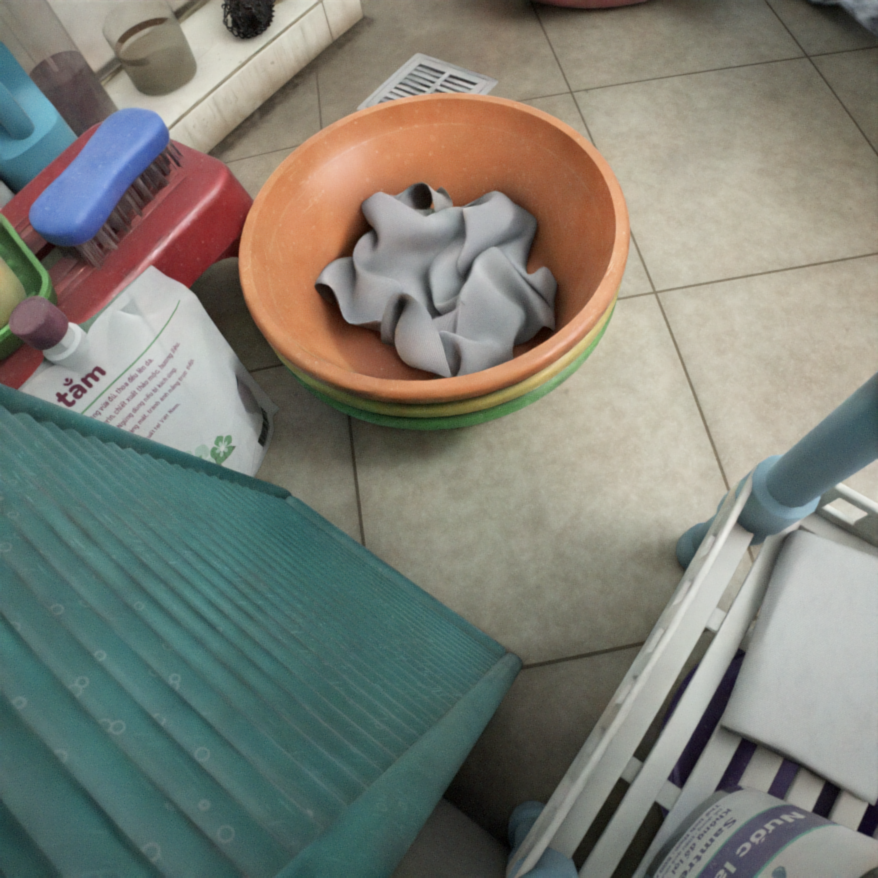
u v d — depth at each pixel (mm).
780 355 516
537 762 410
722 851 217
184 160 475
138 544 199
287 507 462
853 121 621
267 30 693
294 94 727
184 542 230
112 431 298
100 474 242
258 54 681
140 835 89
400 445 519
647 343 534
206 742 121
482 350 442
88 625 134
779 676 284
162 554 209
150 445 327
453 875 276
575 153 446
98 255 433
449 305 475
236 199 478
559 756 410
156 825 91
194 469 368
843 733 271
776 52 677
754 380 509
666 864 249
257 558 278
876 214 567
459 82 701
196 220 454
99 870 77
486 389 371
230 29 704
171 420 405
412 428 416
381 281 491
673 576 452
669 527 467
